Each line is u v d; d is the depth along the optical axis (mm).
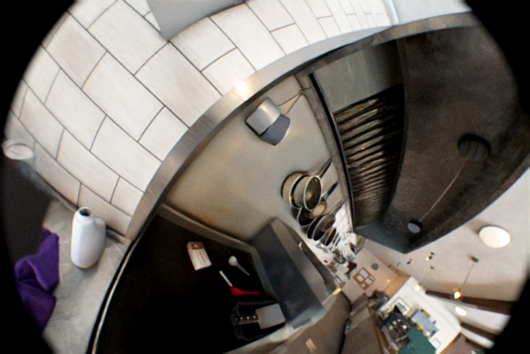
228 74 174
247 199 625
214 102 192
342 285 1962
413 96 300
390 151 608
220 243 551
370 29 177
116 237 180
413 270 1862
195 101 176
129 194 183
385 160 672
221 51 143
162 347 81
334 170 830
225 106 205
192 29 94
